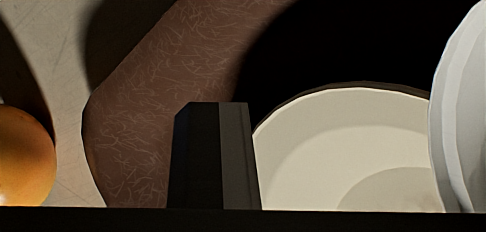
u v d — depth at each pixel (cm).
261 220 7.9
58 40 54.2
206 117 13.5
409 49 35.1
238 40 41.0
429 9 33.6
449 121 19.5
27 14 55.5
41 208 7.9
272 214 7.9
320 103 36.4
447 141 19.8
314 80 39.5
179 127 13.5
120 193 52.0
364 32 36.3
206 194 11.0
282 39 39.9
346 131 36.5
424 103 32.5
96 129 50.4
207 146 12.4
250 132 13.0
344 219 7.9
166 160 50.6
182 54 42.4
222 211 8.0
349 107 35.4
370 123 35.2
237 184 11.3
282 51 40.2
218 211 8.0
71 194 61.3
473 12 17.6
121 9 48.2
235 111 13.8
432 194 36.8
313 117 37.2
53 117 58.6
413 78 35.5
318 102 36.5
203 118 13.5
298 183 40.7
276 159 40.1
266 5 38.3
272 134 39.4
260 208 10.6
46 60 56.2
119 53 50.1
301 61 39.6
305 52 39.2
